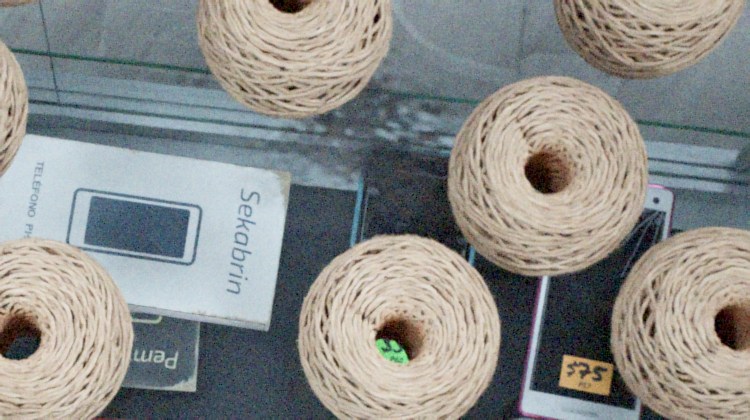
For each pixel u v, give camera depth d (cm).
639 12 82.3
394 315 80.9
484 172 81.6
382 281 80.5
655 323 80.2
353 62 82.5
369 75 84.4
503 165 81.2
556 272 83.5
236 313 108.8
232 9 82.4
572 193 81.1
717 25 83.2
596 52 85.4
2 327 82.7
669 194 113.3
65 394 80.0
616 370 111.8
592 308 112.4
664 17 82.3
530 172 86.1
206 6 84.0
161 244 109.5
